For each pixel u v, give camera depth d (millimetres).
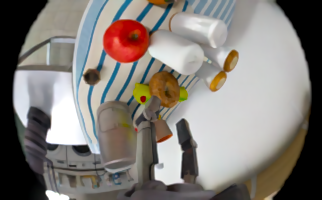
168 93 210
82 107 167
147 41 100
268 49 163
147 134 52
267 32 134
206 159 374
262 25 142
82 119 188
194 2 112
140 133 55
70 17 278
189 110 504
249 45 244
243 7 187
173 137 572
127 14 97
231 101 330
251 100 257
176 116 573
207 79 189
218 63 171
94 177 782
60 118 243
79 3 230
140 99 190
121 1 75
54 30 227
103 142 133
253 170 163
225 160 297
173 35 105
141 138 51
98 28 90
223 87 365
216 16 149
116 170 395
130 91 212
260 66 216
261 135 195
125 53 92
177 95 209
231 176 241
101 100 186
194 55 93
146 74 201
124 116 192
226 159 295
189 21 97
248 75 268
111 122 162
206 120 418
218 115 373
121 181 1043
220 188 252
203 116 433
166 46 104
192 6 119
